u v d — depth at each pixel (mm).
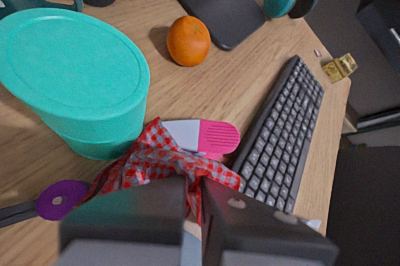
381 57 1213
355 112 1403
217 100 249
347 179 361
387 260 246
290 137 272
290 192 235
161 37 234
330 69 468
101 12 201
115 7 213
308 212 270
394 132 1467
